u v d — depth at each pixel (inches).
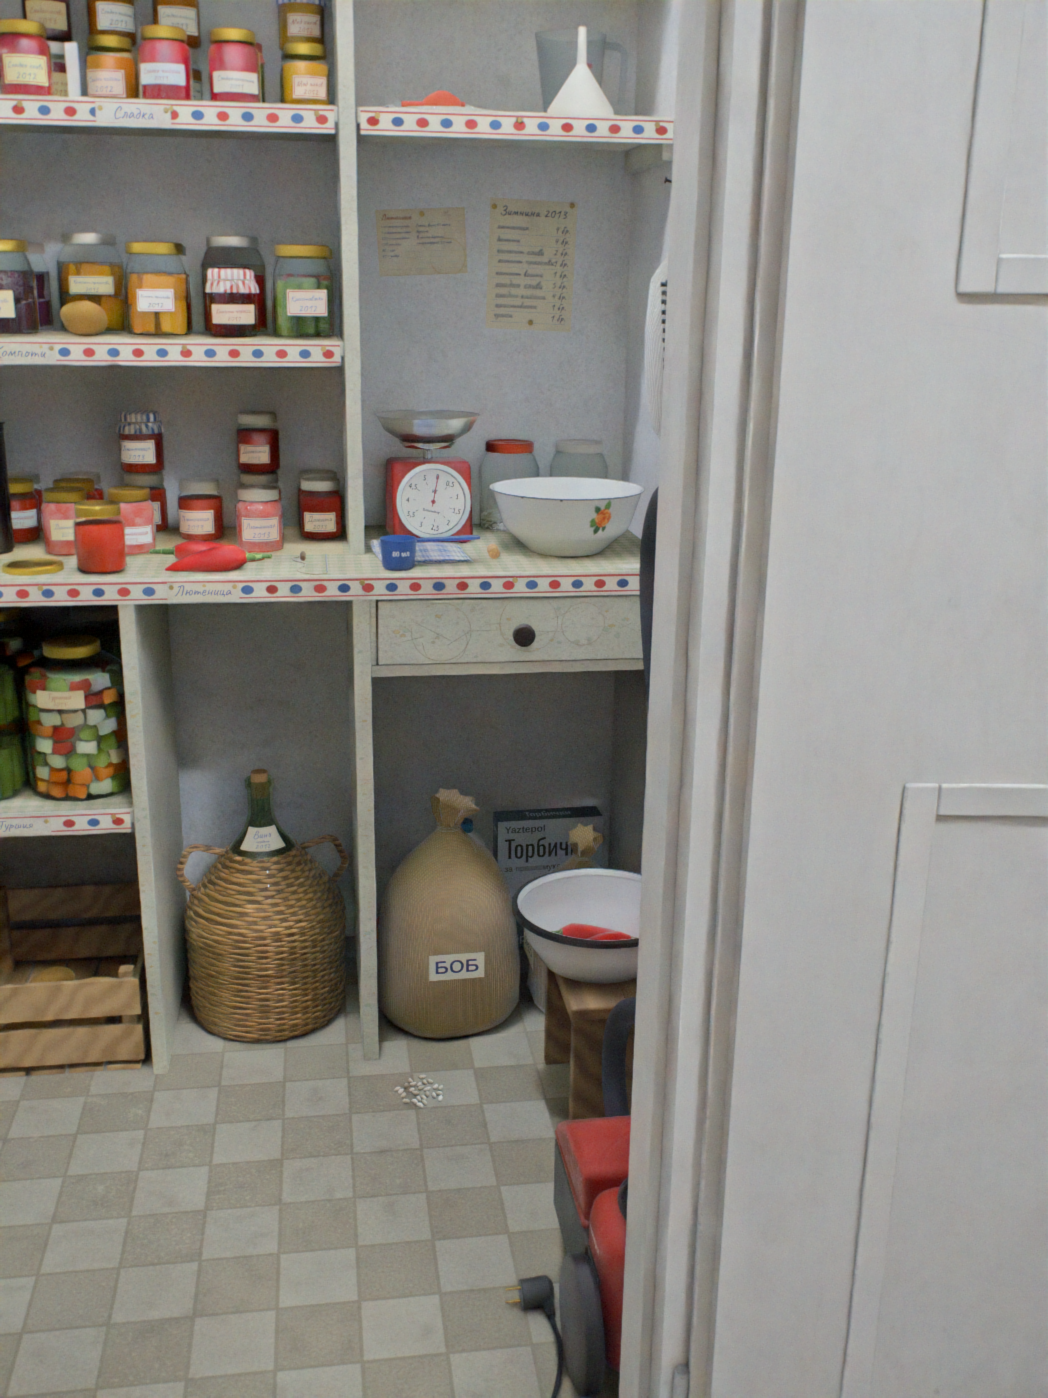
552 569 79.13
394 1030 89.81
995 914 40.05
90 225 85.57
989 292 34.65
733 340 36.64
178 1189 73.76
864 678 37.85
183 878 88.35
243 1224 71.09
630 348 91.63
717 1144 43.51
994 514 36.52
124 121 73.45
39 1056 83.67
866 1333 44.26
